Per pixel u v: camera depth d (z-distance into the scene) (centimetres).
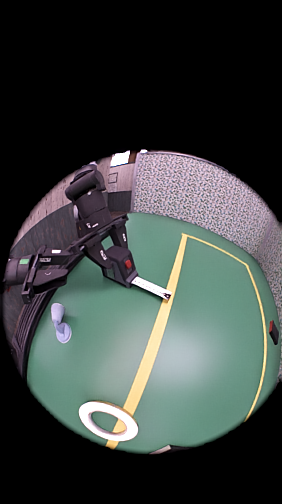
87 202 11.6
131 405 14.7
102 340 21.5
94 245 18.0
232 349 22.2
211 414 12.6
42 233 94.0
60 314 19.0
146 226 52.0
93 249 18.6
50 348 17.5
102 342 21.3
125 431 9.2
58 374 14.7
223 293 31.7
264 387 12.0
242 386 15.7
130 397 15.8
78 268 31.8
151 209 66.2
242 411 9.6
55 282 15.0
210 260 40.5
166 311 26.5
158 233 47.8
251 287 36.6
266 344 22.2
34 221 53.0
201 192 42.0
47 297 23.2
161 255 37.7
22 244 52.9
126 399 15.4
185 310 27.1
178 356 21.3
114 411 12.2
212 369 19.6
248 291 34.6
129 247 39.0
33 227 60.2
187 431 10.1
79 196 10.6
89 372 17.3
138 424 11.9
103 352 20.2
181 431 10.3
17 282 7.7
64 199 87.7
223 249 50.1
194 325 25.2
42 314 21.5
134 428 10.1
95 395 14.7
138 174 38.9
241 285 35.6
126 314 25.2
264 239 41.0
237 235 56.4
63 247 173.5
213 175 23.1
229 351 21.9
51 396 9.7
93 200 12.0
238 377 17.7
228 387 16.5
